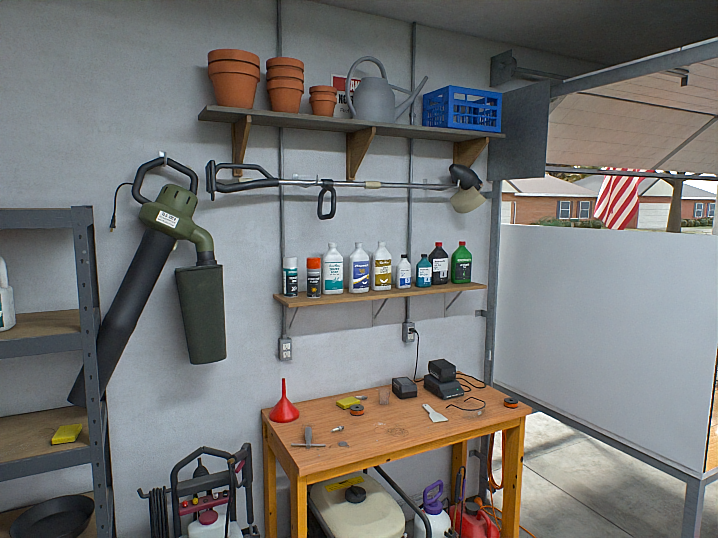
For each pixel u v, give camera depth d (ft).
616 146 9.286
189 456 6.105
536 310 8.582
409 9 7.089
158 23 5.977
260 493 7.460
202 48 6.248
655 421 6.768
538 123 7.576
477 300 9.020
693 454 6.337
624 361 7.133
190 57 6.196
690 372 6.310
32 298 5.738
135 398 6.426
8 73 5.357
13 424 5.484
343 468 6.067
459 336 8.929
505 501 7.886
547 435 12.210
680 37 8.180
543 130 7.494
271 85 6.129
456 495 7.210
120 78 5.864
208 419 6.925
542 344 8.506
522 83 8.840
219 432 7.027
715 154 10.838
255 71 5.888
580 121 8.209
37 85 5.493
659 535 8.520
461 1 6.798
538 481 10.168
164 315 6.460
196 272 5.771
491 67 8.421
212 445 7.003
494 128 7.595
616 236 7.129
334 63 7.109
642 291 6.824
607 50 8.890
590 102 7.818
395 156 7.796
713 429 7.517
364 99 6.674
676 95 7.686
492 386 9.053
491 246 8.743
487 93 7.440
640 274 6.836
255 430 7.285
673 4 6.847
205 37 6.248
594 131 8.605
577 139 8.677
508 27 7.778
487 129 7.532
